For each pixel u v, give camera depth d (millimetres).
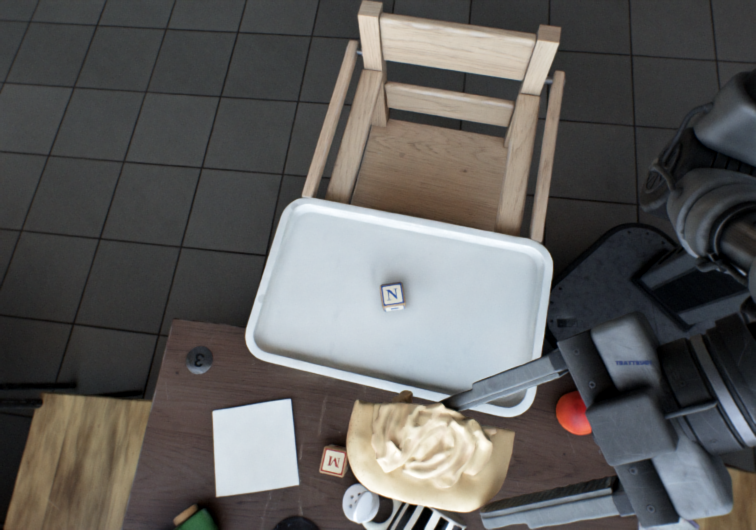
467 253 709
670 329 1147
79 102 1765
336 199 760
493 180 937
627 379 261
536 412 650
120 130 1717
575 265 1209
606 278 1194
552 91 767
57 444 944
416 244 718
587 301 1179
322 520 625
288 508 632
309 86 1725
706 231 378
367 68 833
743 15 1712
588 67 1683
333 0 1839
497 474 337
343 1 1834
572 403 609
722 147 435
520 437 642
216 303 1502
